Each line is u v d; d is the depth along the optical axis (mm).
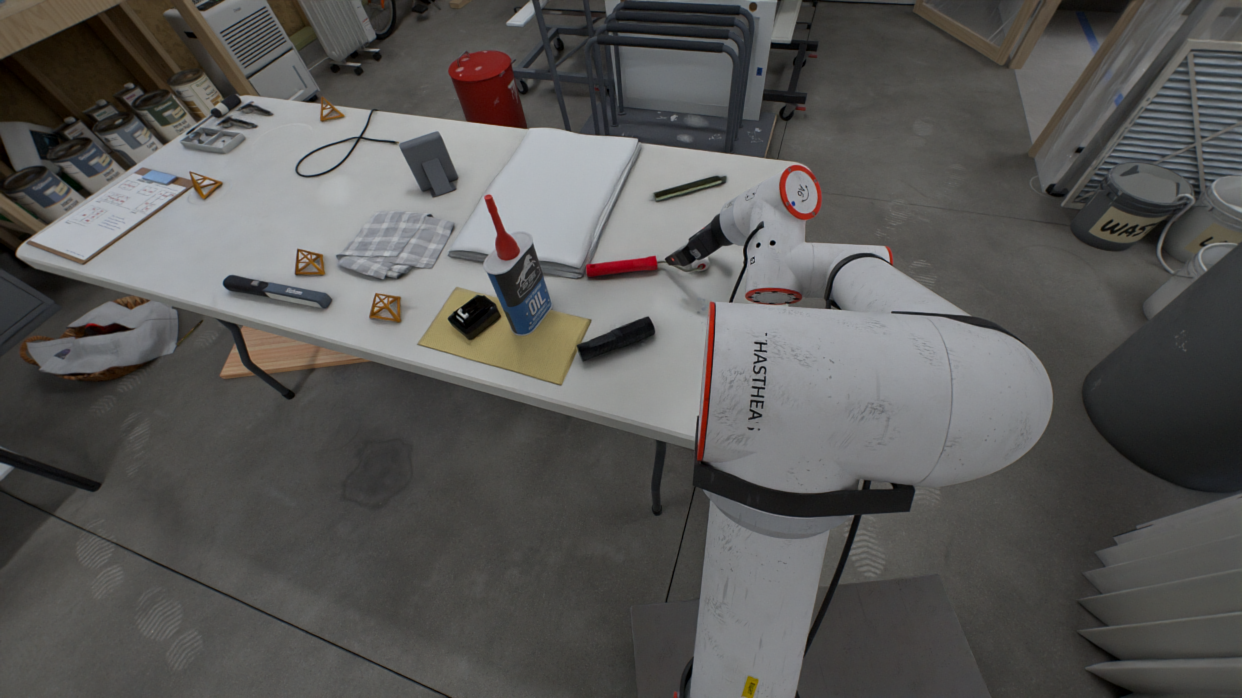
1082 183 1917
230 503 1520
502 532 1405
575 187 1091
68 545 1479
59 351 1859
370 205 1147
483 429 1605
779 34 2194
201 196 1205
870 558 1294
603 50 3151
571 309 912
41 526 1522
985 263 1861
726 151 2042
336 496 1507
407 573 1359
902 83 2651
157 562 1441
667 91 2320
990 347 286
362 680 1218
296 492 1525
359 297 972
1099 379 1452
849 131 2428
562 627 1253
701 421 302
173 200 1218
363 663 1240
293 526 1462
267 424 1679
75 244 1135
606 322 888
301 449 1612
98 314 1938
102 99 2305
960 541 1302
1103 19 2897
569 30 3057
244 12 2523
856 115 2505
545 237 991
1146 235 1884
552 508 1435
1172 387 1217
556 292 940
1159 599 1014
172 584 1389
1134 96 1710
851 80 2709
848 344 289
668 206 1065
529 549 1372
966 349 281
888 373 279
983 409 270
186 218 1172
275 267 1044
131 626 1332
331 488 1524
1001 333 318
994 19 3001
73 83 2390
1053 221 1963
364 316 941
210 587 1388
